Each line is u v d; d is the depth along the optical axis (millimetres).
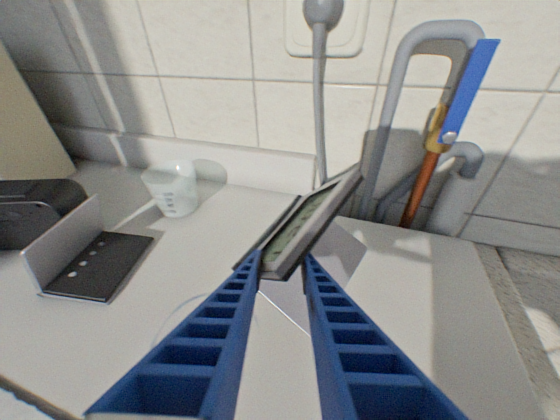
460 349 191
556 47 211
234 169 377
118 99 398
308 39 256
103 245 276
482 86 242
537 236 310
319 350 74
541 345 230
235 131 363
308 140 334
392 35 241
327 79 282
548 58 216
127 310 224
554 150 253
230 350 62
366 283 241
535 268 298
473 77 197
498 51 224
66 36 361
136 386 54
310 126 321
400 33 238
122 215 337
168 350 64
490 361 184
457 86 217
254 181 379
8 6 363
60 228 223
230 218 326
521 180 279
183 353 64
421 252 271
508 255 315
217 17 282
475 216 320
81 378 182
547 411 191
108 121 435
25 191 252
